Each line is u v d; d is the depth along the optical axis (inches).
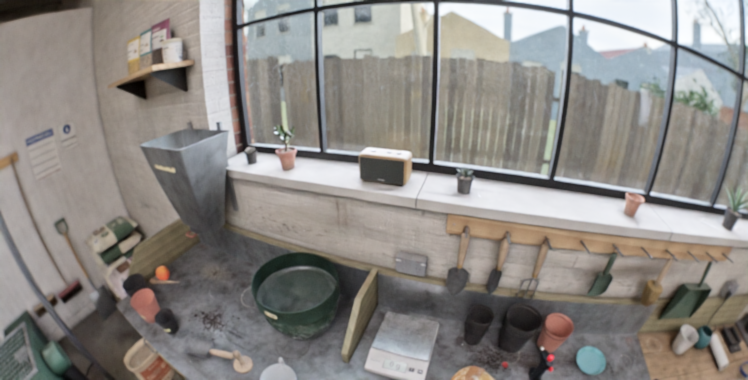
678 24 20.05
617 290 31.52
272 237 50.65
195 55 40.41
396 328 38.42
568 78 31.18
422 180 40.98
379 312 44.85
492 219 33.94
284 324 33.62
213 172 42.24
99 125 66.40
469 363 34.40
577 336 35.09
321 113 46.17
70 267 55.38
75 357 41.66
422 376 31.83
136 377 47.14
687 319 26.24
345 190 39.03
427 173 43.55
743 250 18.53
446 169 42.76
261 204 48.05
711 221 24.34
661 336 28.51
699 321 25.04
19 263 20.46
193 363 30.95
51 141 47.32
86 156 62.70
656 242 26.08
